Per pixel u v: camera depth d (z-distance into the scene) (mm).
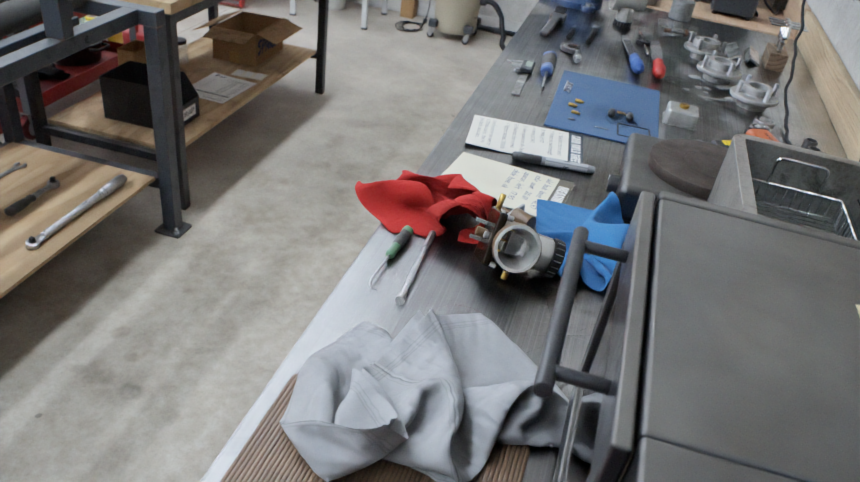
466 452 677
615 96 1479
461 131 1263
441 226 994
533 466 687
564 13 1872
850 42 1610
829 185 838
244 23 3510
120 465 1788
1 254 2035
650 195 582
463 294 888
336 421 663
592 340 661
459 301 877
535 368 794
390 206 1022
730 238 536
